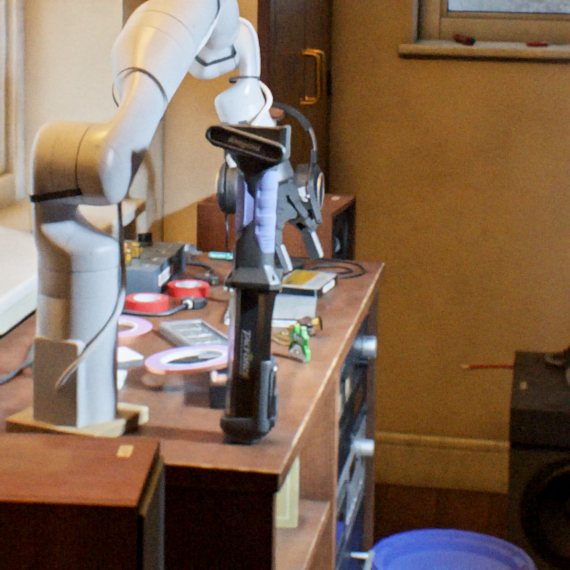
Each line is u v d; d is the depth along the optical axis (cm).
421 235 411.1
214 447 179.4
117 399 184.7
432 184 409.4
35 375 182.2
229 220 299.1
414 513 396.4
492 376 410.8
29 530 149.1
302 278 255.4
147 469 157.6
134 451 162.7
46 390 181.7
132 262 251.0
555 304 406.0
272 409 179.8
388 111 409.9
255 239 179.8
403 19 407.1
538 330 407.4
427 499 406.0
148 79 187.7
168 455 176.5
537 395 357.6
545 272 405.8
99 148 177.7
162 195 327.2
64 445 164.2
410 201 410.9
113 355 182.9
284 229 295.9
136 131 182.9
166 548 176.4
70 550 149.0
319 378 206.4
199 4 199.1
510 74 403.1
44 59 295.7
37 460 159.7
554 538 351.4
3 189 287.0
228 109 237.5
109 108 294.1
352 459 257.0
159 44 191.7
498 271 408.1
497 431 411.8
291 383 204.0
